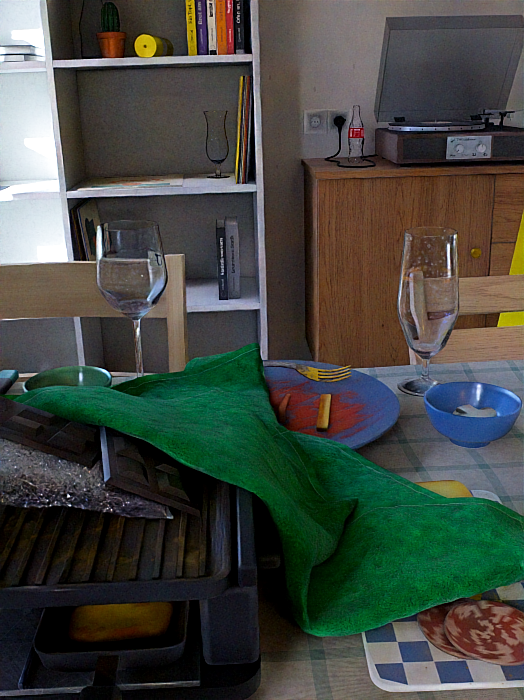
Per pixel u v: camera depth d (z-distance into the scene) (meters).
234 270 2.469
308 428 0.792
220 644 0.428
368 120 2.636
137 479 0.464
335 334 2.422
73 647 0.446
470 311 1.149
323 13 2.516
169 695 0.421
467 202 2.306
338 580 0.545
